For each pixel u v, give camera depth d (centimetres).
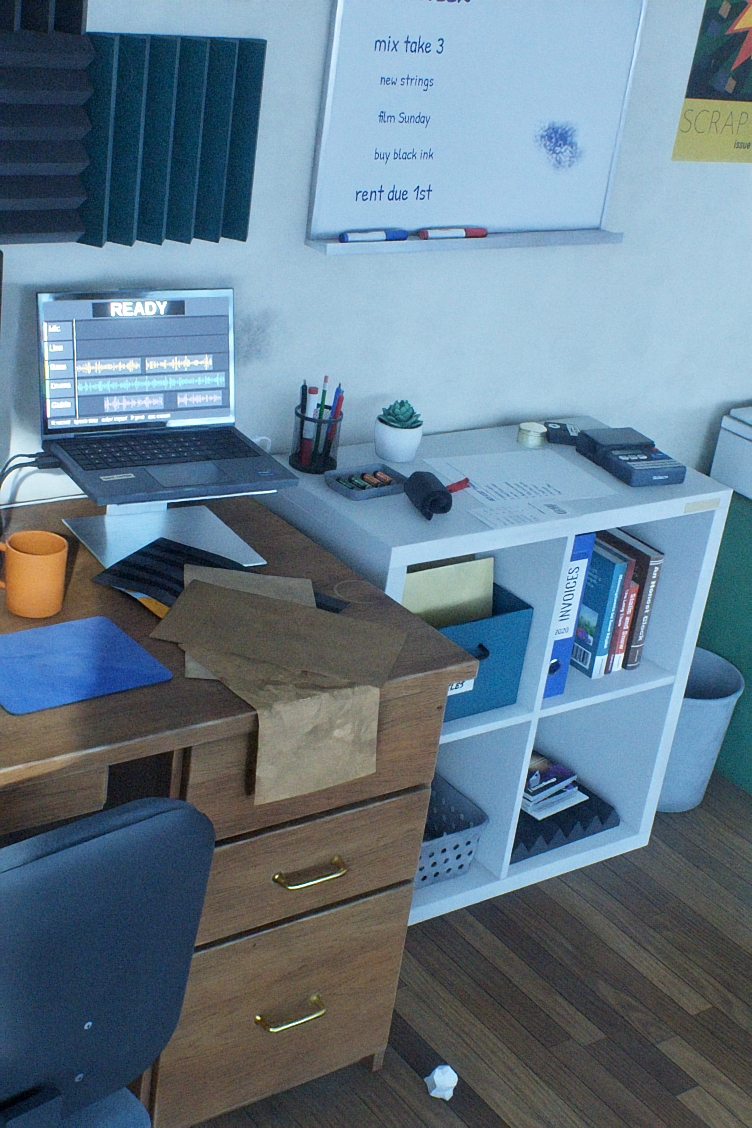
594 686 301.8
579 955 292.7
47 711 200.0
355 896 237.2
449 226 285.0
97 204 241.0
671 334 331.9
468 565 285.8
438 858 296.1
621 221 310.6
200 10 242.1
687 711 328.2
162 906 155.1
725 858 327.7
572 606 288.9
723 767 356.6
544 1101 257.6
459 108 275.8
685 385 340.9
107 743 195.1
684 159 313.4
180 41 240.7
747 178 326.0
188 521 256.1
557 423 311.2
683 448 349.0
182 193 249.2
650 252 318.6
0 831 192.6
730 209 326.9
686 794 339.0
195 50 240.5
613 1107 258.4
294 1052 241.9
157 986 161.3
